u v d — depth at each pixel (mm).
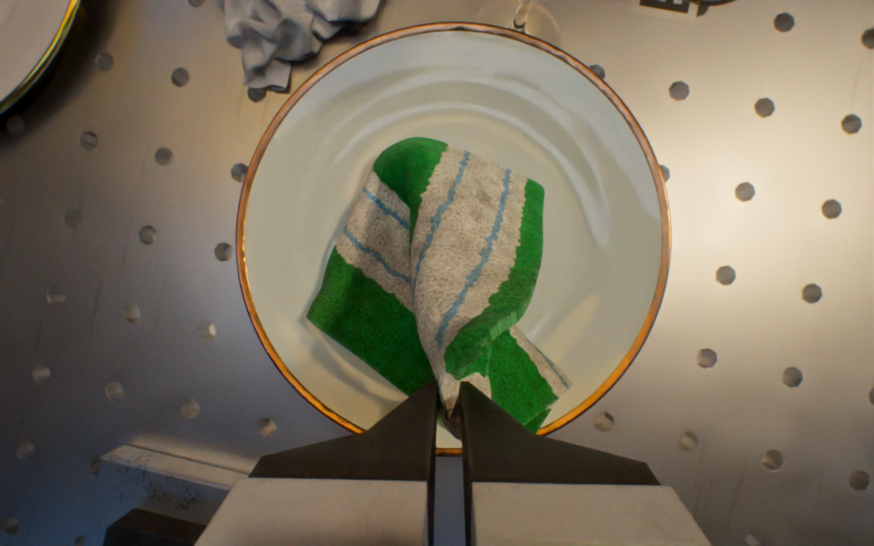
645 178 206
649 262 207
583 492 67
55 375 243
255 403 238
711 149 225
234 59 237
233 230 238
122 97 240
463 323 126
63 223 242
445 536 233
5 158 244
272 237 219
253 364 238
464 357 112
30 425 244
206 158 238
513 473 75
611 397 229
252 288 214
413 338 221
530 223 189
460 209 172
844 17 222
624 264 211
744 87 224
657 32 226
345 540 60
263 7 223
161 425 240
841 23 222
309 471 76
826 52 222
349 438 88
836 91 222
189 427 240
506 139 223
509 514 63
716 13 225
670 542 58
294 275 222
